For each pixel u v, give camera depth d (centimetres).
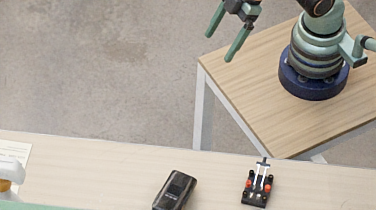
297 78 273.6
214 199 245.5
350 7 293.3
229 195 246.0
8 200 174.4
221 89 278.1
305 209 243.8
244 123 274.2
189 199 245.5
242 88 277.8
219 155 252.3
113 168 250.4
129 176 249.1
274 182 248.0
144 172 249.7
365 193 246.1
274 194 246.1
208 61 282.9
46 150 253.4
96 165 250.9
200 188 247.1
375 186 247.2
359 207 244.0
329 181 248.0
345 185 247.4
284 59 277.1
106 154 252.6
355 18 291.0
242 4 240.8
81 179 248.7
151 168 250.3
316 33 262.1
